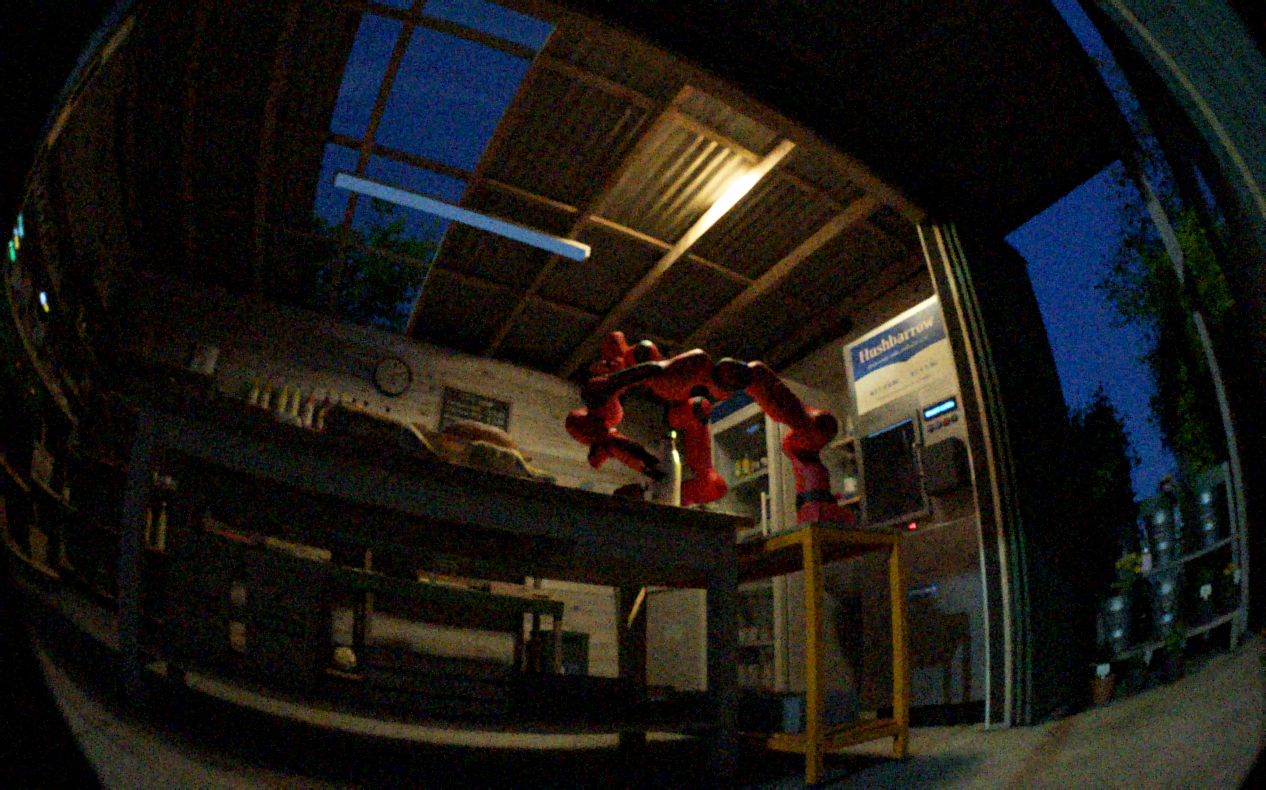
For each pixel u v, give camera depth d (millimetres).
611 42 1692
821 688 1385
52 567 1053
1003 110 2274
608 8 1632
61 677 330
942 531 2227
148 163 2135
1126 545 1864
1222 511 2124
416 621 3327
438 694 1244
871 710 2925
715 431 3784
